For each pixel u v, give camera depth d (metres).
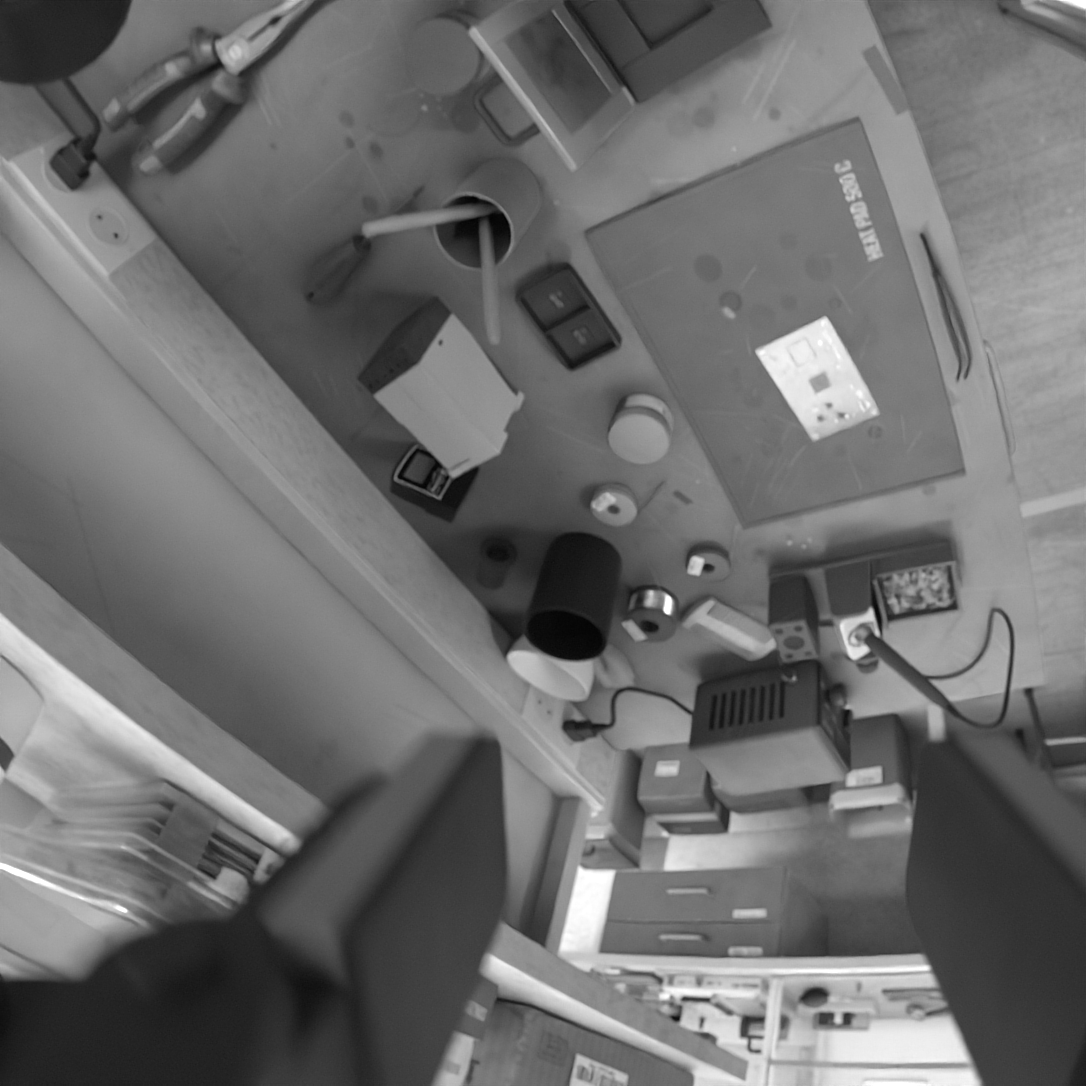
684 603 0.752
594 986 0.452
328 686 0.691
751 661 0.794
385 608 0.727
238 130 0.490
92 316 0.537
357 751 0.701
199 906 0.290
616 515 0.671
